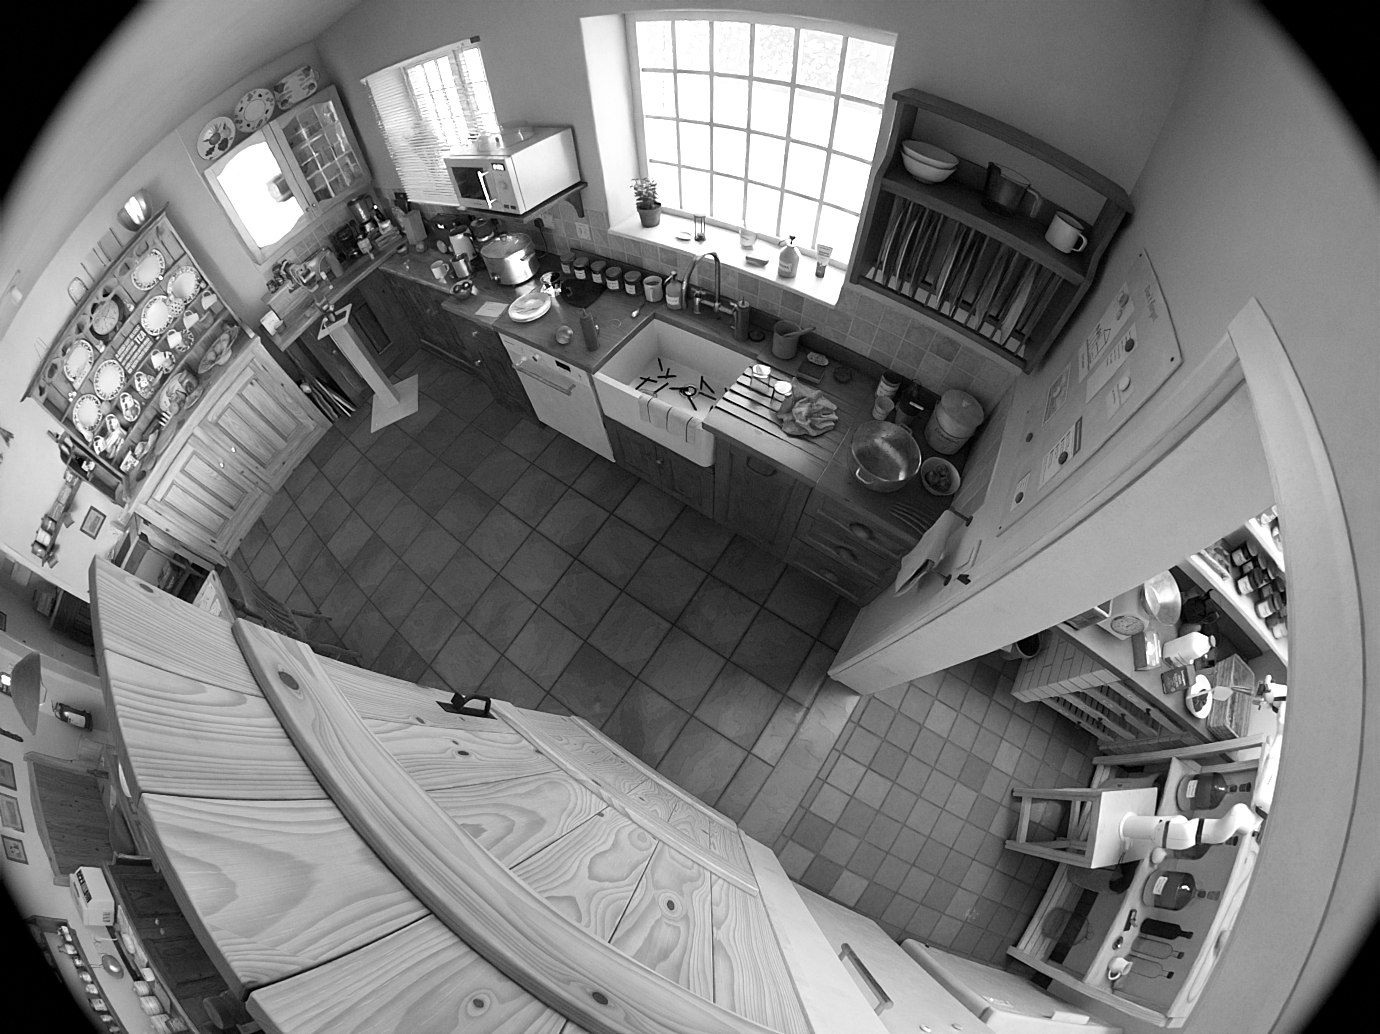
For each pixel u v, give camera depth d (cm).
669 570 227.9
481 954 23.7
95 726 134.8
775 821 178.2
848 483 147.9
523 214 148.1
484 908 27.9
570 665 208.5
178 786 13.6
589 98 120.6
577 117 130.5
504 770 68.9
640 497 245.3
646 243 175.1
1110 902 120.8
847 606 218.7
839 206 139.2
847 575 192.1
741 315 164.1
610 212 171.0
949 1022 60.0
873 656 150.5
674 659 209.6
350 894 20.0
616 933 39.7
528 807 60.9
